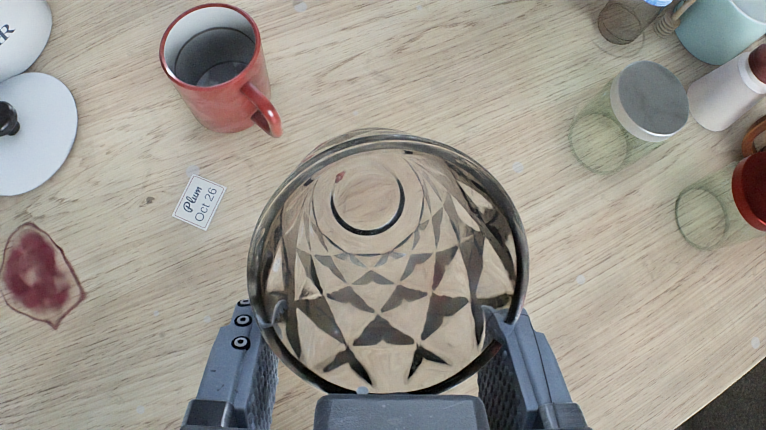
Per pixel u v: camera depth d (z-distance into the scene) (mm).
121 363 414
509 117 503
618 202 493
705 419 1208
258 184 463
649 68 414
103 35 485
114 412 403
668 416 446
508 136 498
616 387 449
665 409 447
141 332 422
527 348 148
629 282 474
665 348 462
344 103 490
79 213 440
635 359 457
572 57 528
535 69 520
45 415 395
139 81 476
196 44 436
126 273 432
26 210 436
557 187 490
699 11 504
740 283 486
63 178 447
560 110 511
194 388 415
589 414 441
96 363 411
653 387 452
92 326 418
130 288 430
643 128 398
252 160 468
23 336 409
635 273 477
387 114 491
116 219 443
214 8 403
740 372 463
